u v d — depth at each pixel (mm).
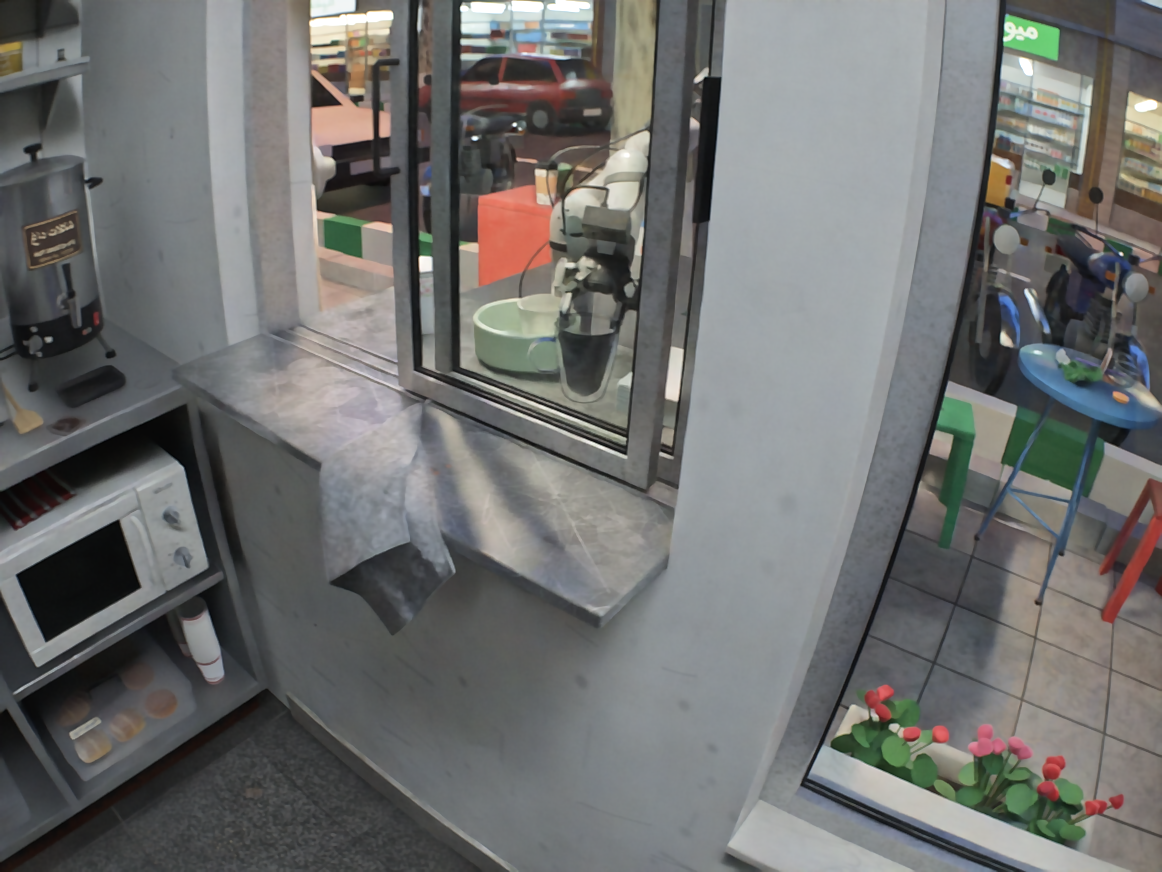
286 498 1247
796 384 602
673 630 795
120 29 1103
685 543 740
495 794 1207
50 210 1062
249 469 1305
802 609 680
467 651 1066
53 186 1050
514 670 1011
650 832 975
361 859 1372
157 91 1074
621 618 838
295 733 1652
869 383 560
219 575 1457
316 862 1349
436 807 1395
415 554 800
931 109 489
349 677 1380
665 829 951
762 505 667
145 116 1130
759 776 837
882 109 468
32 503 1157
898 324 581
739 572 711
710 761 840
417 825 1464
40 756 1134
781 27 486
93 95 1267
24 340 1143
